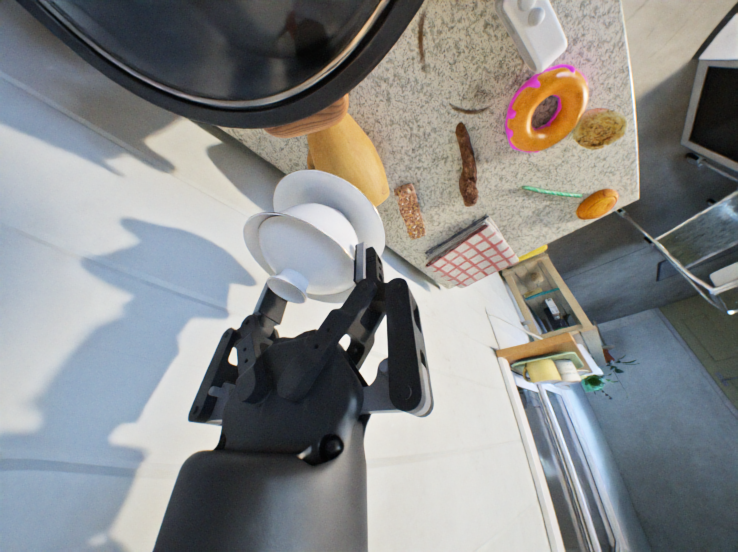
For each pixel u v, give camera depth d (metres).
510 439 0.518
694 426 1.790
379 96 0.262
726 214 0.879
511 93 0.252
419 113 0.276
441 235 0.454
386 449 0.265
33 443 0.094
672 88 0.773
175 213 0.219
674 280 1.954
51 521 0.087
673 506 1.653
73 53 0.197
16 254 0.120
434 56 0.228
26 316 0.113
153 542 0.109
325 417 0.076
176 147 0.252
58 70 0.180
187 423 0.153
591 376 1.056
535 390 1.041
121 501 0.109
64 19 0.097
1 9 0.164
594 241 1.566
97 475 0.107
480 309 0.849
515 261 0.445
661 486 1.777
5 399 0.093
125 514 0.107
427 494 0.273
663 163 1.044
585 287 2.091
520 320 1.411
